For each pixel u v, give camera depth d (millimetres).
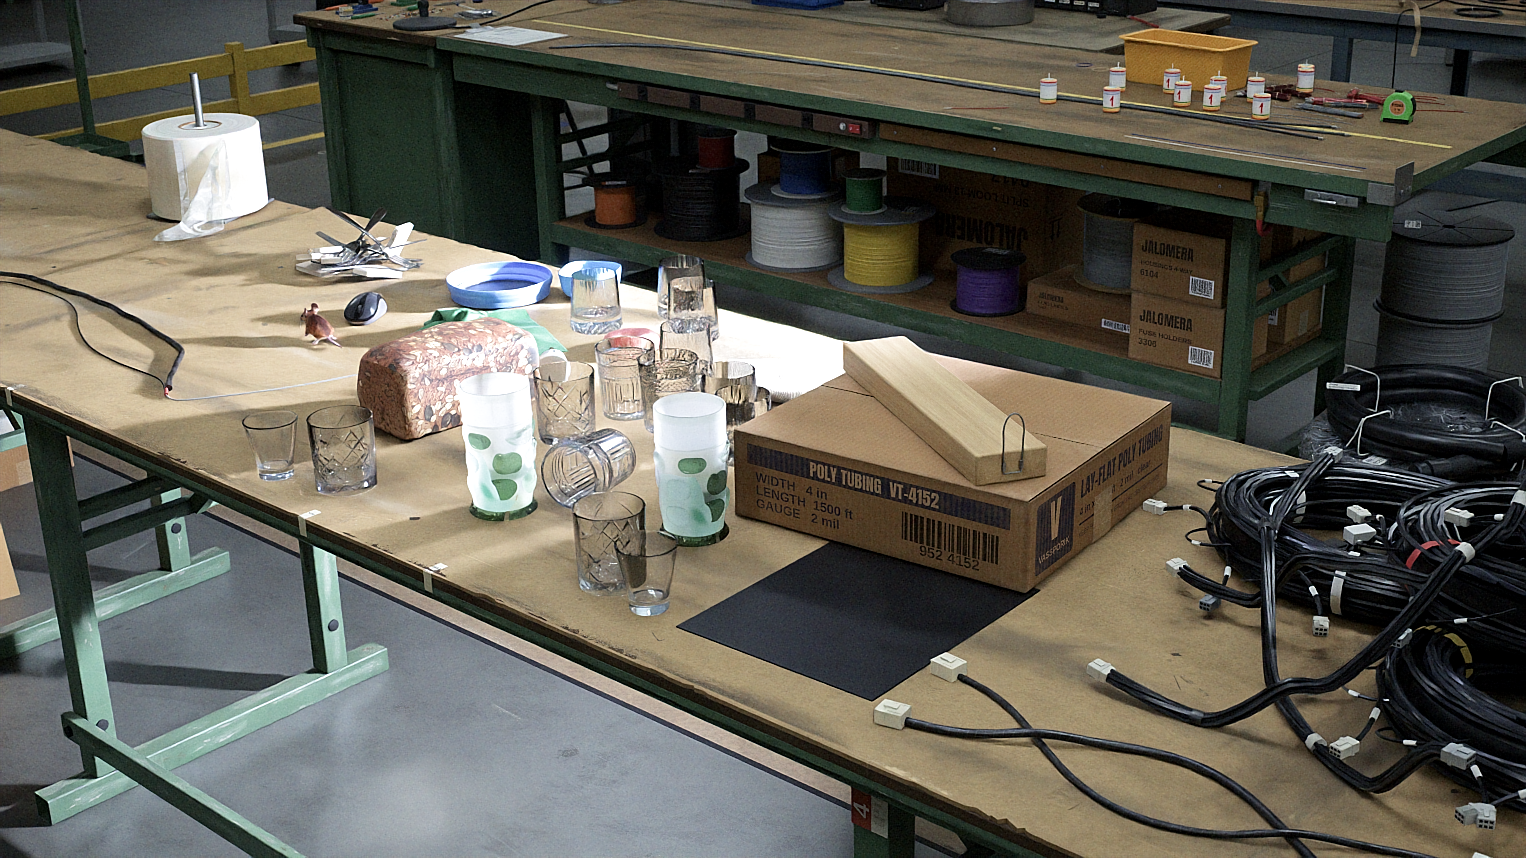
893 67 5131
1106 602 2118
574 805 3360
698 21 5916
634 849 3228
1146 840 1681
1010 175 4515
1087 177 4371
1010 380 2465
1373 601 2038
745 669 1990
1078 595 2136
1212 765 1795
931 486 2167
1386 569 1888
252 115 8416
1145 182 4255
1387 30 6579
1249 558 2157
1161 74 4801
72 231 3753
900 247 5166
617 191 5829
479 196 6198
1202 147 4175
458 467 2529
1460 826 1691
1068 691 1932
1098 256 4860
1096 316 4821
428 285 3316
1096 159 4324
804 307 6042
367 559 2308
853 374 2477
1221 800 1738
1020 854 1709
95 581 4260
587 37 5682
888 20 5858
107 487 4771
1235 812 1720
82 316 3189
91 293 3313
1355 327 5742
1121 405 2372
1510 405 4072
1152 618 2079
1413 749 1793
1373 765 1789
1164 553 2234
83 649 3298
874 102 4702
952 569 2186
